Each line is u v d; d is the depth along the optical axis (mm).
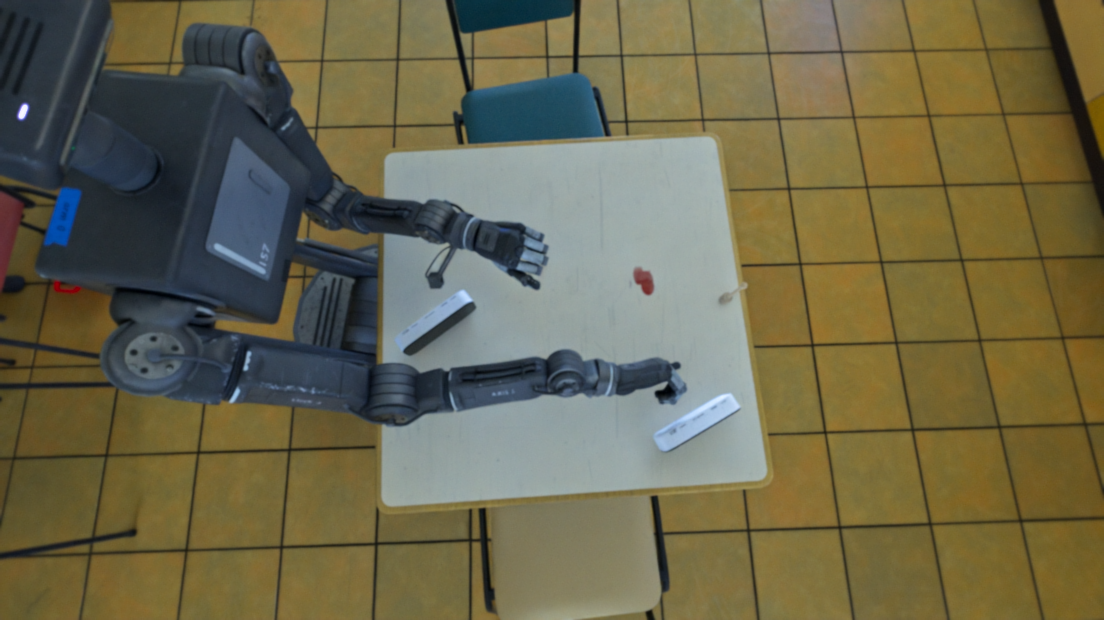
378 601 1522
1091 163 1871
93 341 1689
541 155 1037
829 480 1618
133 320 564
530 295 969
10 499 1574
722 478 897
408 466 895
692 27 2005
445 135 1881
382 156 1032
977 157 1888
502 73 1944
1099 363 1716
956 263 1791
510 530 1154
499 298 967
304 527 1567
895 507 1602
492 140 1380
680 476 897
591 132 1389
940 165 1880
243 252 670
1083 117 1894
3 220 1311
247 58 661
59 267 550
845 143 1894
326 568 1541
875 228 1820
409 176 1022
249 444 1621
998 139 1906
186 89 602
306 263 1308
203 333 1081
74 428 1625
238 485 1592
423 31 1983
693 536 1575
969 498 1611
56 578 1525
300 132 813
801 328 1730
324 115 1893
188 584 1526
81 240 557
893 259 1792
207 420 1636
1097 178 1852
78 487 1585
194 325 1073
